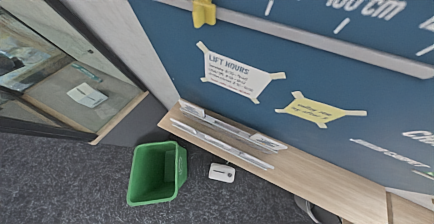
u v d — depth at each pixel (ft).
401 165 0.951
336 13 0.397
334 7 0.388
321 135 1.080
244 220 3.481
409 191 1.361
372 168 1.197
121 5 0.825
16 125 1.131
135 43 1.171
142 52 1.265
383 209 1.359
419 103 0.520
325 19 0.421
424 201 1.416
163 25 0.768
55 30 1.579
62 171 3.878
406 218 1.482
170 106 3.043
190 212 3.521
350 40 0.440
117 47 1.423
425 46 0.376
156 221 3.405
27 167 3.896
